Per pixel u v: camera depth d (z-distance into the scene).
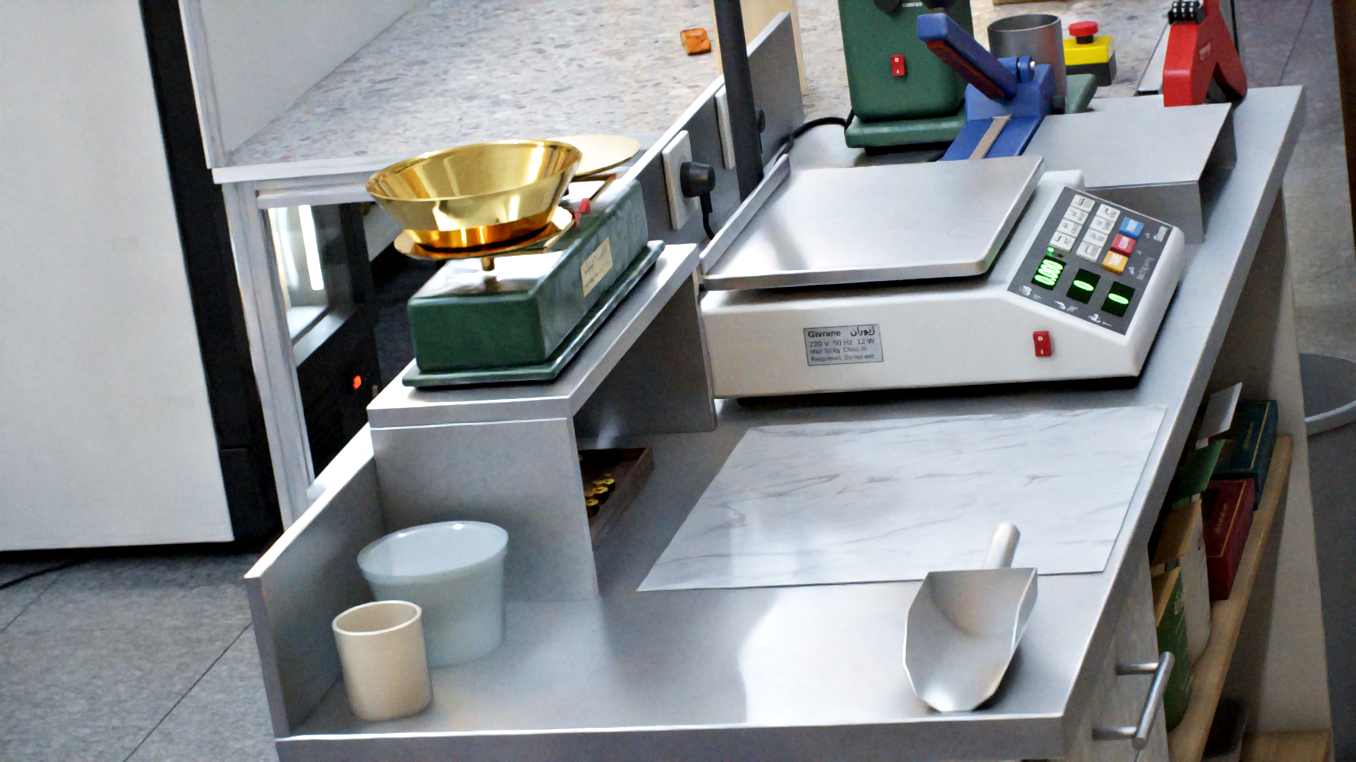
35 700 5.611
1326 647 4.709
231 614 5.852
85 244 5.965
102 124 5.894
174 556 6.148
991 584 2.910
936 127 4.326
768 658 2.943
